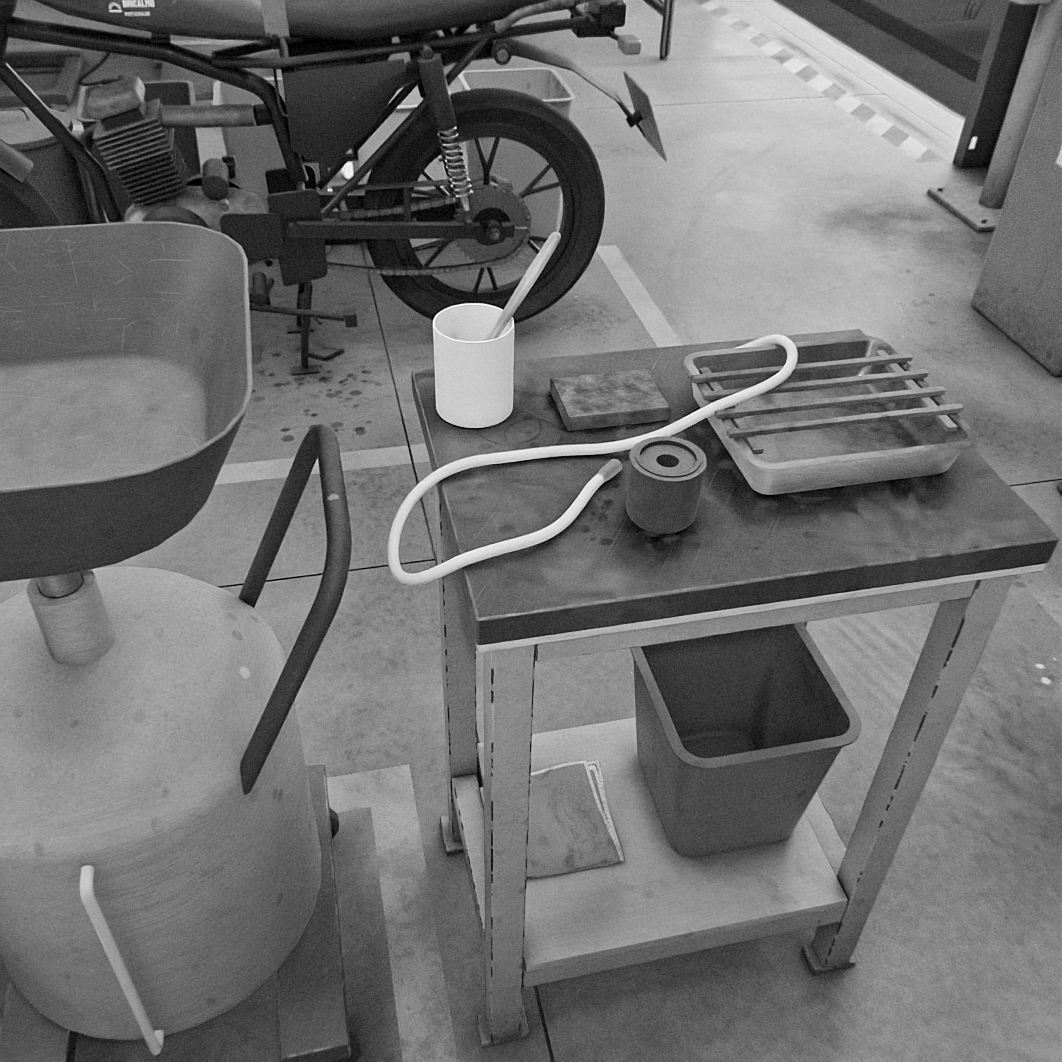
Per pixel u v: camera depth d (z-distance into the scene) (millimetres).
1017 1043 1390
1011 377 2731
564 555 908
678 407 1098
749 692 1494
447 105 2295
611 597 868
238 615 1116
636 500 918
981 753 1764
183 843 990
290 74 2212
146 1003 1115
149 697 994
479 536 924
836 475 977
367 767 1705
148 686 1002
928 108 4446
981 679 1896
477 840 1403
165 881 1006
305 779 1210
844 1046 1379
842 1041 1384
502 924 1180
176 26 2089
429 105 2299
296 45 2376
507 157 3101
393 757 1722
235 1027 1376
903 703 1145
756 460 949
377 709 1801
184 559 2088
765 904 1326
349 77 2238
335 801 1652
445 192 2556
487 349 999
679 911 1315
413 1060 1349
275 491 2268
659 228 3409
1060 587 2096
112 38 2179
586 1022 1393
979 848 1620
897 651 1944
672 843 1372
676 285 3093
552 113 2467
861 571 913
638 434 1056
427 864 1570
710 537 932
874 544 931
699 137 4094
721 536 934
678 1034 1385
